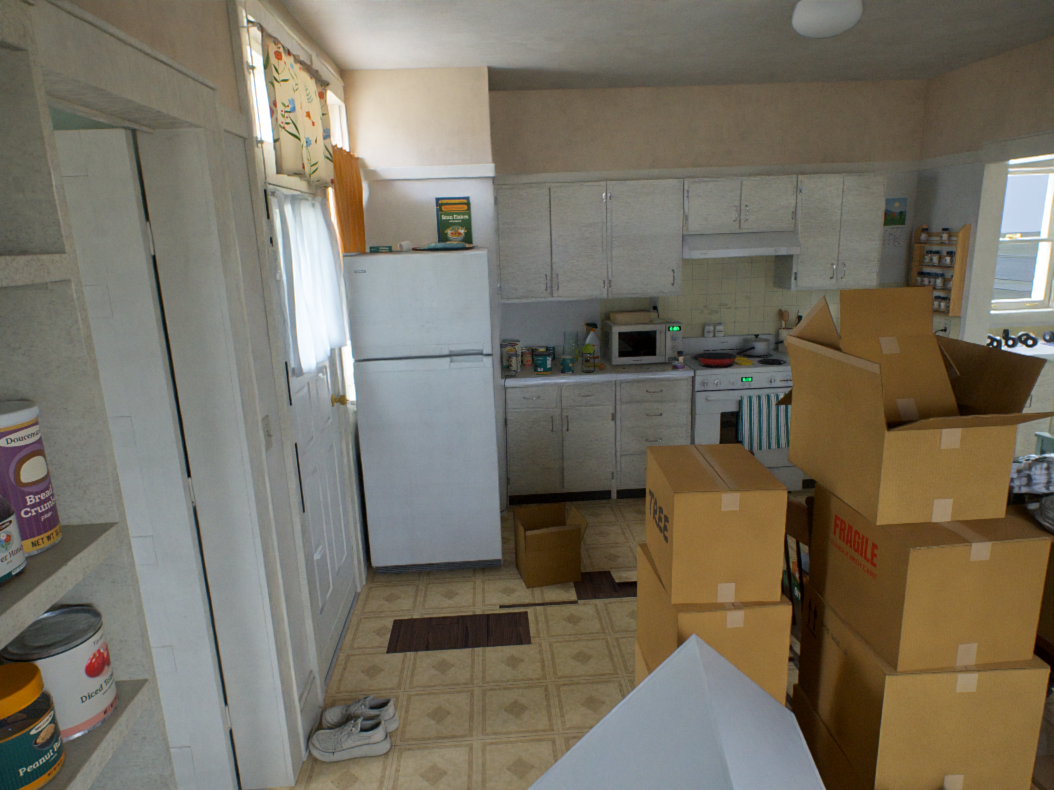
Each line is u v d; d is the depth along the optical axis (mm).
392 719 2577
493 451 3554
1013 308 5147
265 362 2307
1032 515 1912
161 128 1821
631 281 4575
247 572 2142
